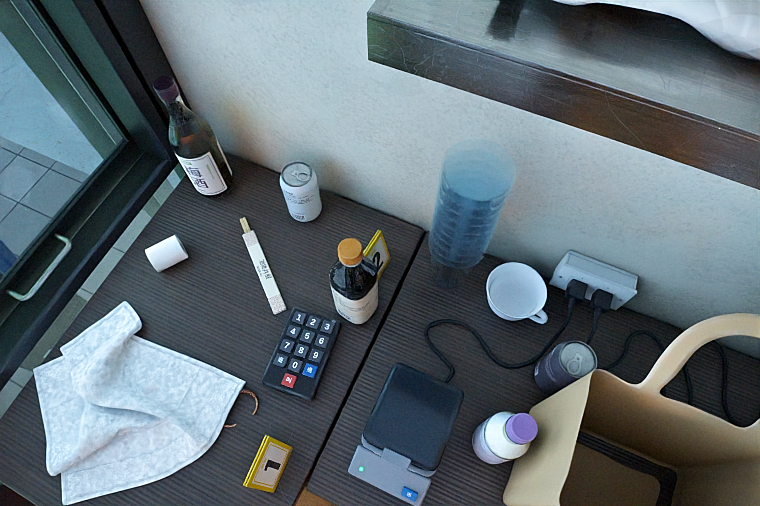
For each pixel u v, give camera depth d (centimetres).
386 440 65.3
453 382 78.7
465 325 82.5
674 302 78.1
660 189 59.6
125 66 74.2
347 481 72.0
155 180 92.4
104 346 80.3
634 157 57.2
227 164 92.3
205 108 90.5
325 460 73.4
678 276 72.1
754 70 24.9
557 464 52.9
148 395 76.9
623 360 80.2
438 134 68.9
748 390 77.6
